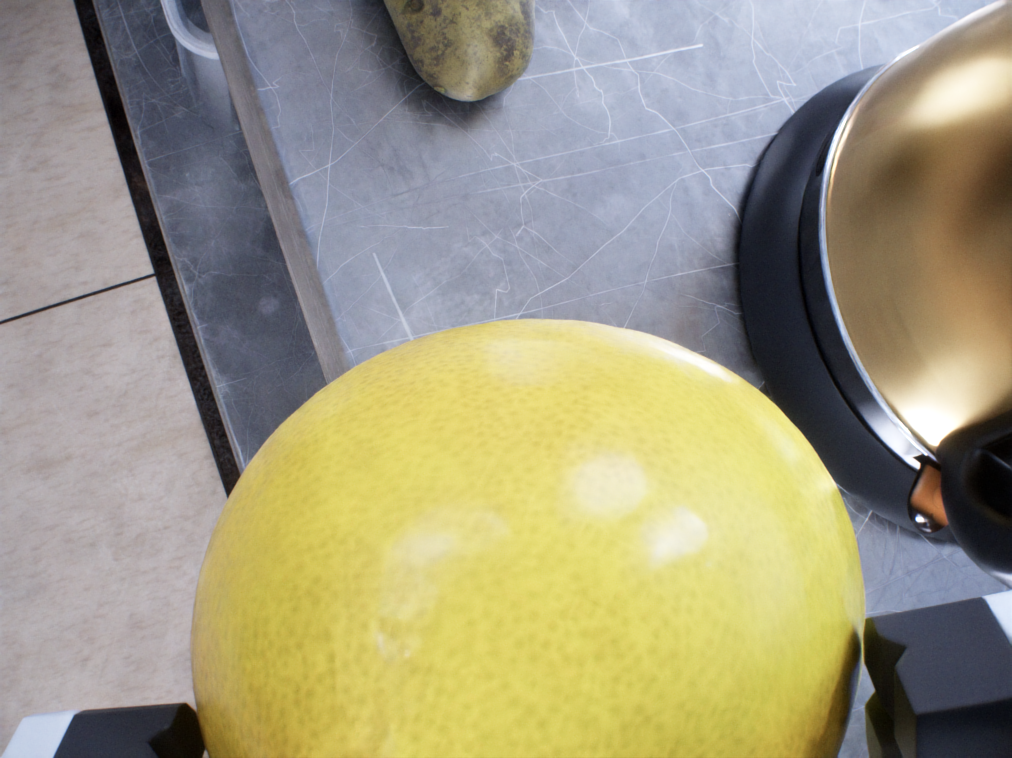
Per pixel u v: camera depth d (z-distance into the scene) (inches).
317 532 3.80
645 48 16.11
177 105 40.87
